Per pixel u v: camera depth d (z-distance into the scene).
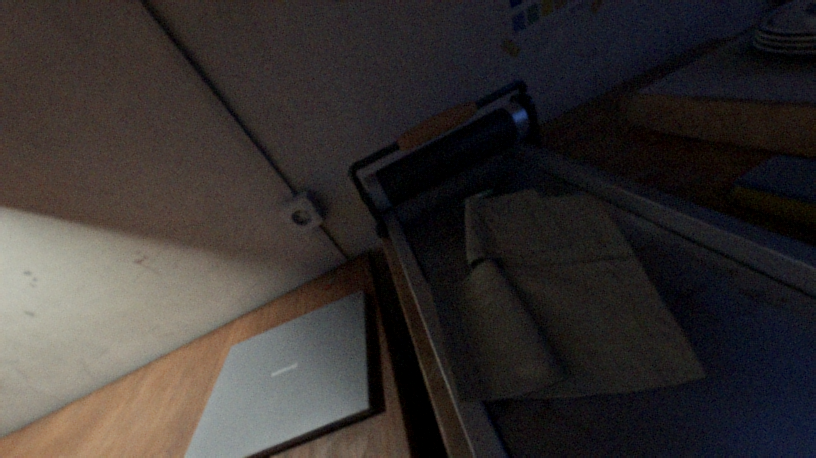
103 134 0.421
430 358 0.294
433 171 0.435
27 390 0.633
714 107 0.348
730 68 0.390
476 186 0.466
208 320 0.666
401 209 0.506
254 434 0.388
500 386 0.205
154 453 0.457
